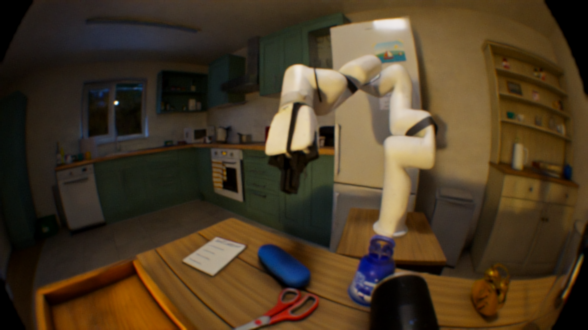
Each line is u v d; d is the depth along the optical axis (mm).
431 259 411
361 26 1066
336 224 1472
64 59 1033
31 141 898
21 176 648
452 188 1321
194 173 2910
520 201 689
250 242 537
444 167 1436
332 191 1563
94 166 1636
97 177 1681
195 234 563
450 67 1204
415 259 429
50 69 925
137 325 190
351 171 1337
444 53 1200
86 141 1637
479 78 1038
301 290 351
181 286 333
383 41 1010
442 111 1362
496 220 847
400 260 443
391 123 585
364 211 783
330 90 439
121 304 220
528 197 630
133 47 1776
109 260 1211
